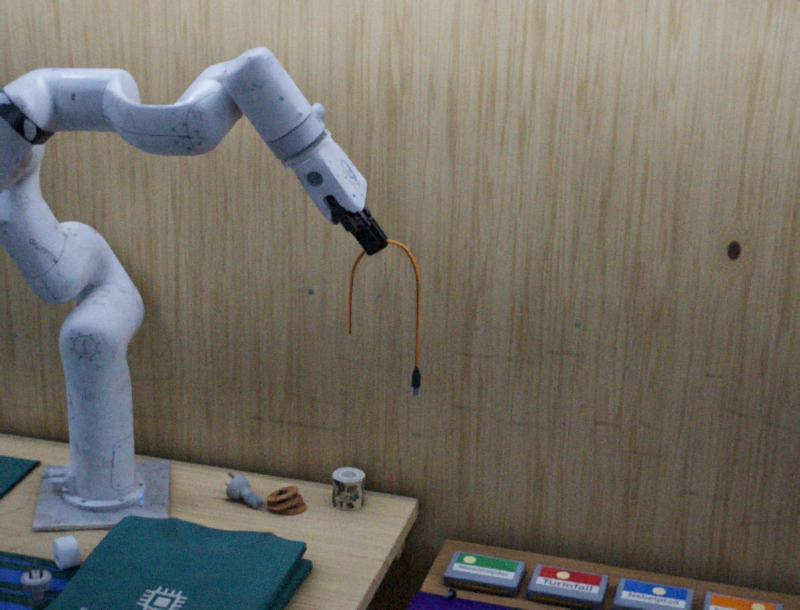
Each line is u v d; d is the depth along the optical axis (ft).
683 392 7.183
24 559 7.040
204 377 7.857
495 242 7.172
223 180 7.437
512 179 7.042
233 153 7.373
